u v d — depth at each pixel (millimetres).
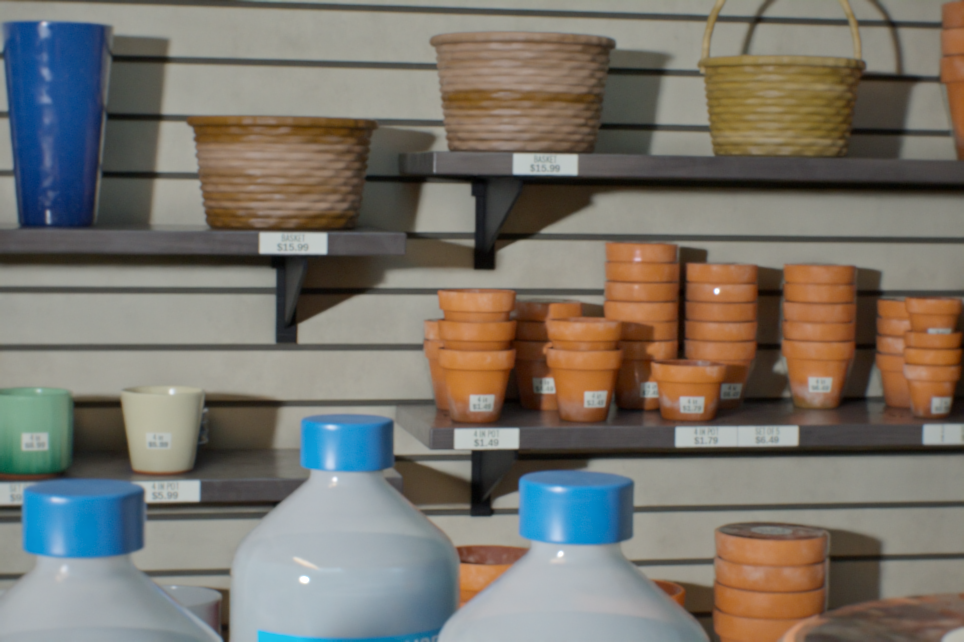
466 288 2887
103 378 2793
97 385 2792
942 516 3039
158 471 2578
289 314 2772
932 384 2770
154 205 2789
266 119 2557
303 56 2814
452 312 2644
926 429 2723
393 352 2866
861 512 3015
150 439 2569
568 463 2925
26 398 2515
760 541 2740
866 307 2994
